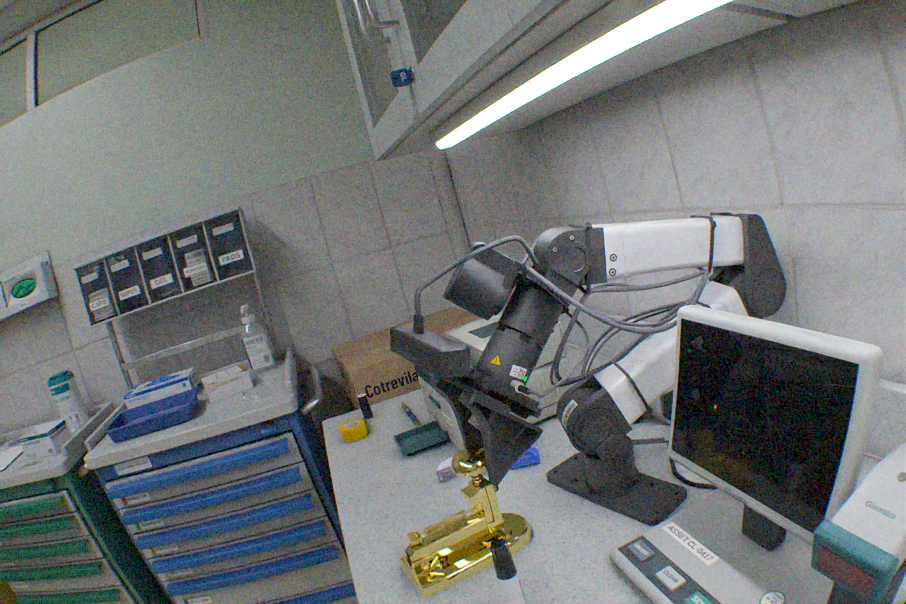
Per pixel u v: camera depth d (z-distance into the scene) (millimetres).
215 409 1142
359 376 1238
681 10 264
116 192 1369
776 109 467
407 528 616
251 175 1505
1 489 880
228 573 1073
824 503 242
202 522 1052
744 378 338
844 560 173
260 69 1469
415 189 1663
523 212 1255
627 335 919
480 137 1098
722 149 582
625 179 820
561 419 565
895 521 160
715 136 586
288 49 1487
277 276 1562
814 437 261
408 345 487
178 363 1488
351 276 1631
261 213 1527
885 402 378
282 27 1470
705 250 504
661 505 498
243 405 1125
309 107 1534
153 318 1449
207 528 1025
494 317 954
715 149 595
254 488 1056
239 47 1437
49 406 1338
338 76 1548
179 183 1435
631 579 397
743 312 508
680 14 271
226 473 1065
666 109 660
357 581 520
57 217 1303
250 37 1443
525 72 479
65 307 1342
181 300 1474
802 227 487
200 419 1086
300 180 1552
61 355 1348
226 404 1165
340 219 1602
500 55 441
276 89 1494
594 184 918
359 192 1611
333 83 1546
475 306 512
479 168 1438
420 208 1674
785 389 293
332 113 1558
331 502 1168
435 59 548
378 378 1255
